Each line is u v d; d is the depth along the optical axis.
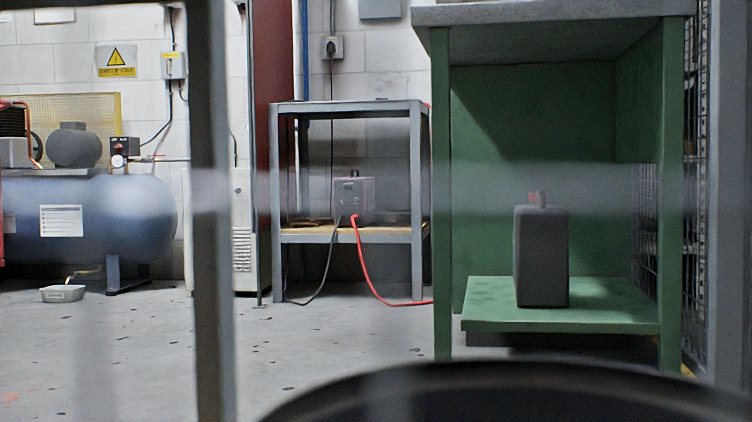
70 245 3.240
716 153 1.360
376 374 0.506
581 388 0.512
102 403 0.121
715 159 1.366
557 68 2.143
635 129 1.833
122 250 3.221
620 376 0.504
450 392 0.519
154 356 2.175
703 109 2.841
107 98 3.650
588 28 1.606
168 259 3.655
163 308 2.921
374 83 3.449
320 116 3.428
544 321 1.564
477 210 2.203
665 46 1.491
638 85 1.793
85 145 0.117
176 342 2.346
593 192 0.109
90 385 0.119
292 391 1.815
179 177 3.620
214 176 0.614
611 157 2.136
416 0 3.397
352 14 3.444
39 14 3.670
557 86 2.146
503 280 2.117
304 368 2.020
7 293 3.339
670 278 1.517
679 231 1.509
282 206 0.117
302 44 3.448
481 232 2.205
